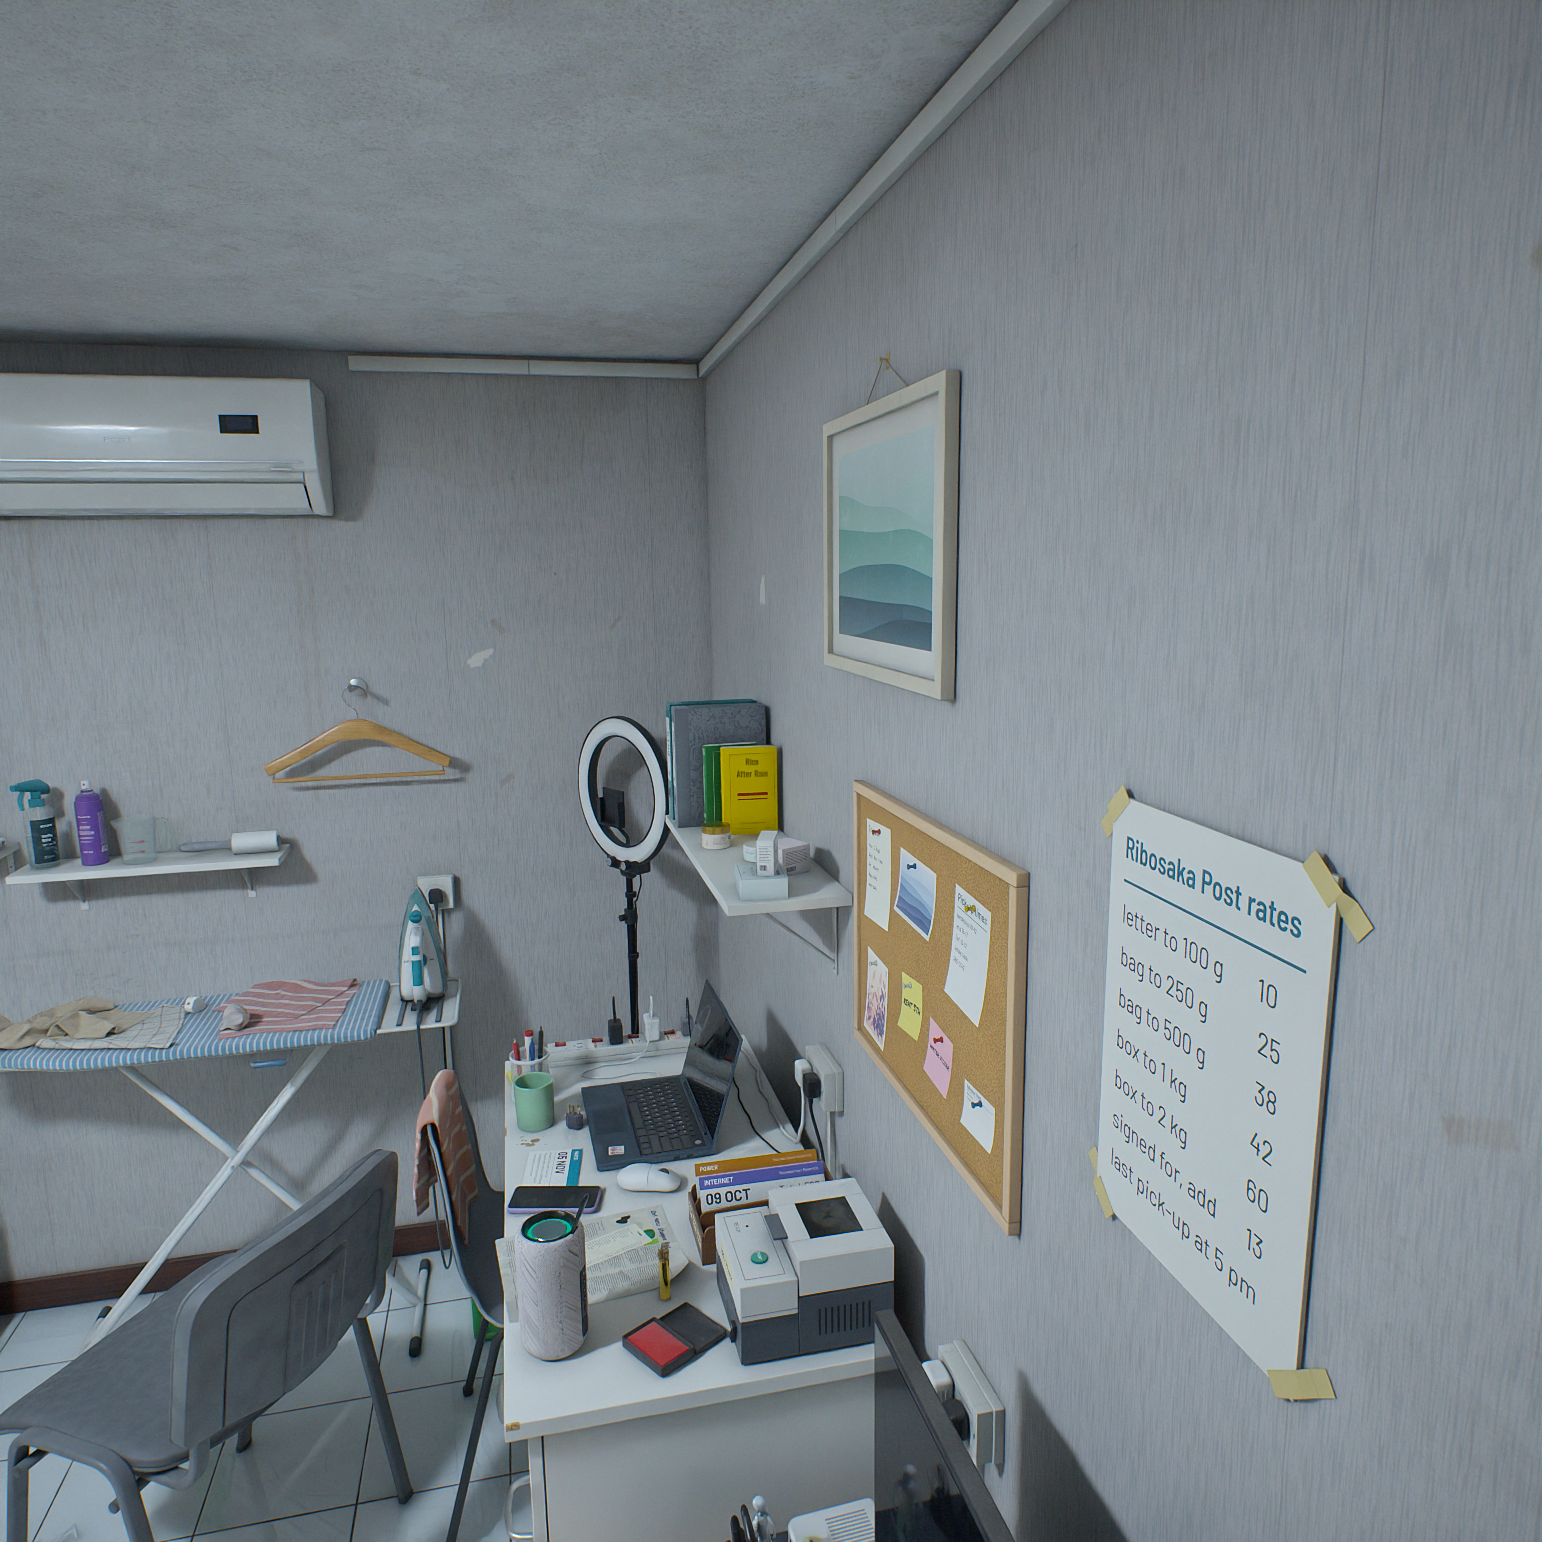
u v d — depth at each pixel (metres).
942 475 1.264
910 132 1.309
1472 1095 0.621
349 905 2.797
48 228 1.671
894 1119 1.628
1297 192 0.716
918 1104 1.488
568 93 1.240
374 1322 2.704
